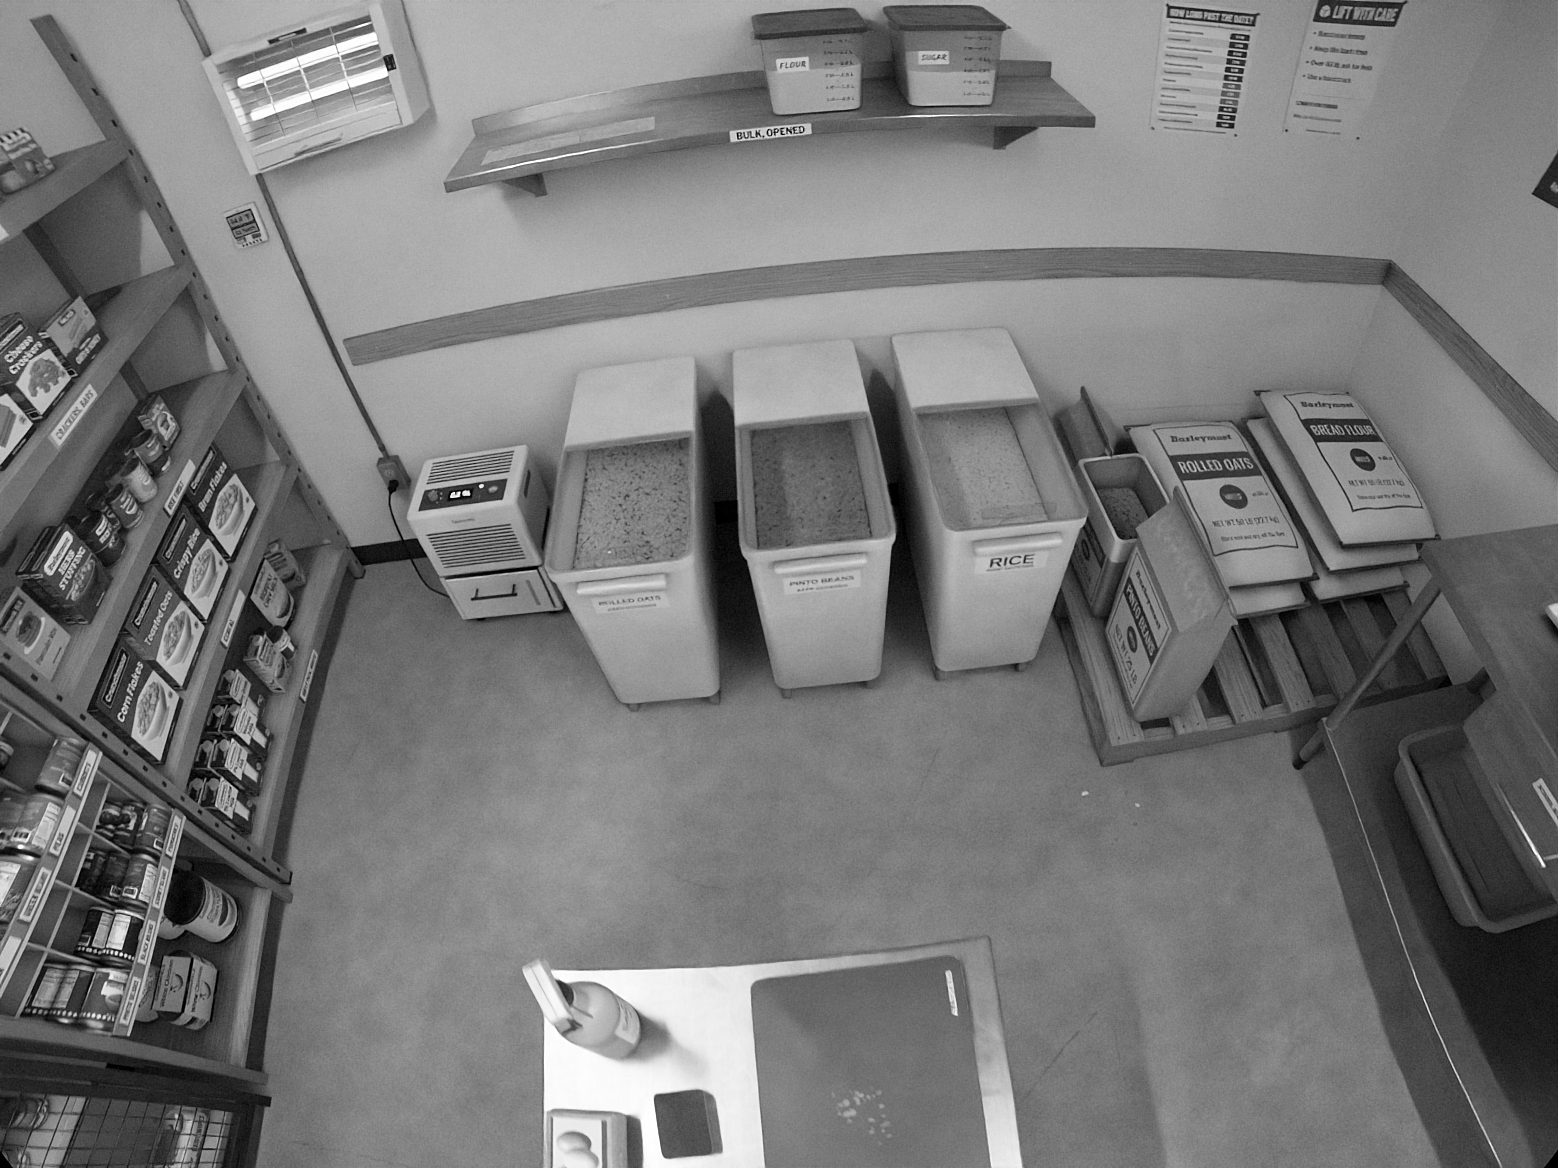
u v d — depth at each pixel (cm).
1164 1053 156.5
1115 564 205.4
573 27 151.8
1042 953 177.8
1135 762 207.2
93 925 124.6
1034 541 174.3
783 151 180.5
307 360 211.2
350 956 186.9
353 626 261.3
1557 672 110.2
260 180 164.9
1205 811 195.1
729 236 197.4
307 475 244.6
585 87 163.6
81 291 174.0
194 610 186.3
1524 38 139.8
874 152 181.6
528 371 224.0
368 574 276.4
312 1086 162.2
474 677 244.0
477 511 217.0
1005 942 180.9
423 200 180.0
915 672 232.7
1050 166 184.5
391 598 267.9
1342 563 202.6
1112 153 181.0
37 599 150.9
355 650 254.5
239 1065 154.3
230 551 203.9
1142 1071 154.7
